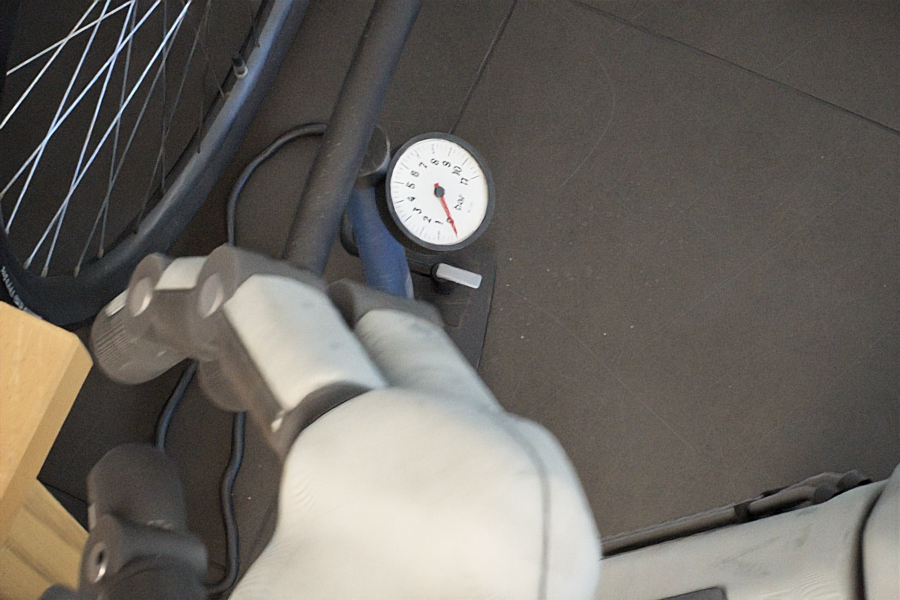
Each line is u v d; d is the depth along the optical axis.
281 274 0.498
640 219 2.023
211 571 1.945
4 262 1.603
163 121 1.905
